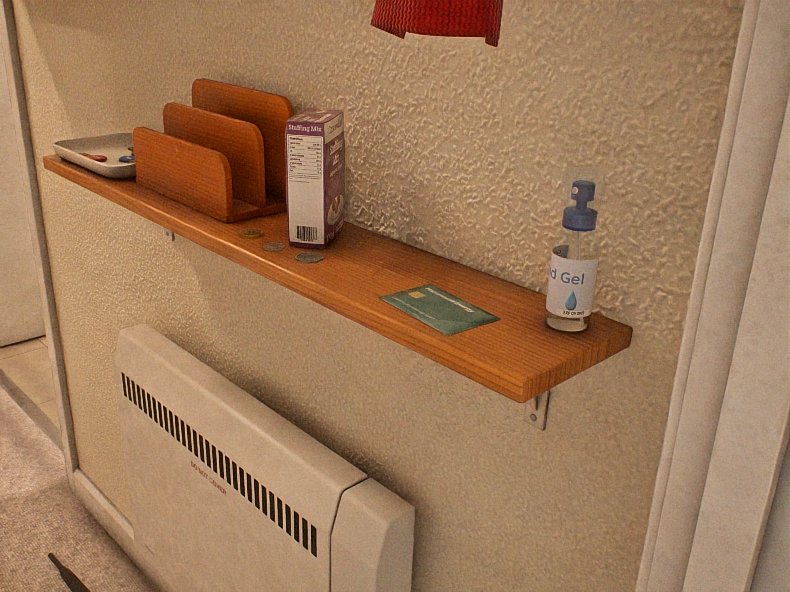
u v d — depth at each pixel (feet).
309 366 3.136
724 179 1.288
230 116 2.963
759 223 1.247
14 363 7.629
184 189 2.815
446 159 2.321
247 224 2.649
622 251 1.959
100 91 3.939
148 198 2.902
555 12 1.935
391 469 2.896
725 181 1.288
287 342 3.214
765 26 1.171
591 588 2.308
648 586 1.585
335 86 2.609
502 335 1.902
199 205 2.756
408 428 2.763
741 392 1.296
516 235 2.195
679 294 1.873
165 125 3.078
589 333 1.928
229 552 3.445
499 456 2.459
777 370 1.242
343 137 2.517
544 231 2.121
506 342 1.866
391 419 2.823
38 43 4.375
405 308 2.027
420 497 2.808
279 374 3.321
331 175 2.409
